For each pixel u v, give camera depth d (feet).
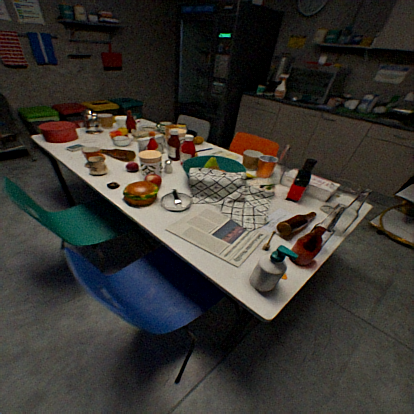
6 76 7.485
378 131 6.530
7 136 7.768
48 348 3.420
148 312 2.686
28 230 5.482
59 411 2.825
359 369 3.455
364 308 4.343
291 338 3.799
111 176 3.661
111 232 3.829
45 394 2.956
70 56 8.172
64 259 4.849
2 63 7.228
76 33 8.006
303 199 3.472
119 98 10.498
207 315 4.049
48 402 2.890
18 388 2.985
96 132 5.224
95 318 3.861
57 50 7.953
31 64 7.722
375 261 5.394
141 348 3.524
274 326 3.955
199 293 2.999
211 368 3.359
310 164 3.006
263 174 3.880
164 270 3.280
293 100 7.769
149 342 3.606
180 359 3.433
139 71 10.334
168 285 3.089
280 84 7.817
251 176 3.798
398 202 7.206
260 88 8.305
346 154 7.429
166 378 3.215
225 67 8.017
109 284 2.753
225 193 3.185
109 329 3.728
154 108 12.047
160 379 3.200
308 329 3.944
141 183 3.040
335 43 7.313
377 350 3.705
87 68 8.911
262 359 3.504
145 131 5.152
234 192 3.171
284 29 8.397
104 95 9.976
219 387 3.166
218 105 9.055
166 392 3.077
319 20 7.571
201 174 3.322
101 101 9.477
